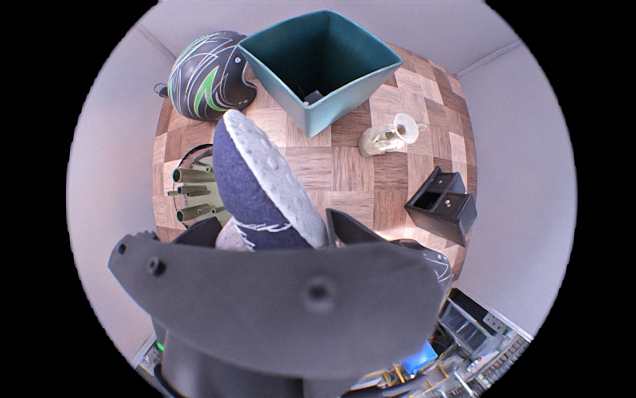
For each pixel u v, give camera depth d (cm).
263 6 19.5
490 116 33.5
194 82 17.5
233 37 16.1
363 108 42.9
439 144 46.6
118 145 15.2
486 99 31.9
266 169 6.3
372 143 34.0
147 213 34.2
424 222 40.1
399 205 47.1
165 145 36.7
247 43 13.9
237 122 6.1
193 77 16.5
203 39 12.3
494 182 39.3
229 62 19.3
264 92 39.5
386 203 46.5
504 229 32.1
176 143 37.5
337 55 24.5
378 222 46.9
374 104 43.0
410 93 43.6
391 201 46.6
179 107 21.0
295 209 7.1
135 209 27.2
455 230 26.4
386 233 47.6
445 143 46.9
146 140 30.3
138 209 29.0
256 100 39.6
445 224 29.4
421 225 43.6
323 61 29.1
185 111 22.9
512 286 18.1
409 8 15.7
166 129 35.9
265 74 15.9
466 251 54.6
